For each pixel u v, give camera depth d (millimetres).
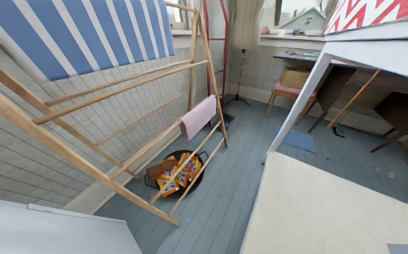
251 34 1007
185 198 679
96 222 390
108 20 230
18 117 147
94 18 209
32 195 368
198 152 973
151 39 333
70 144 440
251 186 734
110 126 573
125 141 679
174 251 480
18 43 142
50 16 160
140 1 269
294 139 1068
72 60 204
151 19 310
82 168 225
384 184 674
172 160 845
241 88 1784
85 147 494
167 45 392
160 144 956
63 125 266
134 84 307
